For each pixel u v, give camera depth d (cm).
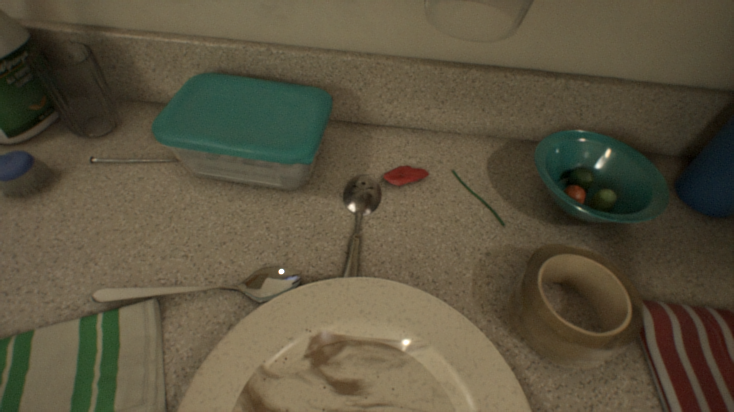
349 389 32.9
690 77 51.0
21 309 36.6
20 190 45.6
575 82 50.6
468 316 39.3
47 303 37.2
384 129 57.4
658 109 52.5
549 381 35.7
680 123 53.8
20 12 51.0
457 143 56.4
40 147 50.3
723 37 47.1
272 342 33.8
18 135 49.6
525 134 57.0
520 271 43.1
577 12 46.2
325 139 55.1
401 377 33.8
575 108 53.3
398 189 49.8
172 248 42.0
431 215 47.4
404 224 46.2
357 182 48.8
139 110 56.4
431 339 35.0
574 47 49.3
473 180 51.8
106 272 39.7
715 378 36.3
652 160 57.0
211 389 30.9
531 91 51.9
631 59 49.9
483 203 49.2
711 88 51.9
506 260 43.9
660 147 57.0
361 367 34.2
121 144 51.7
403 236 45.1
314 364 34.1
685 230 48.6
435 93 53.2
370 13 48.0
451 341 34.9
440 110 55.1
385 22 48.7
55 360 33.7
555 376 36.0
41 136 51.7
